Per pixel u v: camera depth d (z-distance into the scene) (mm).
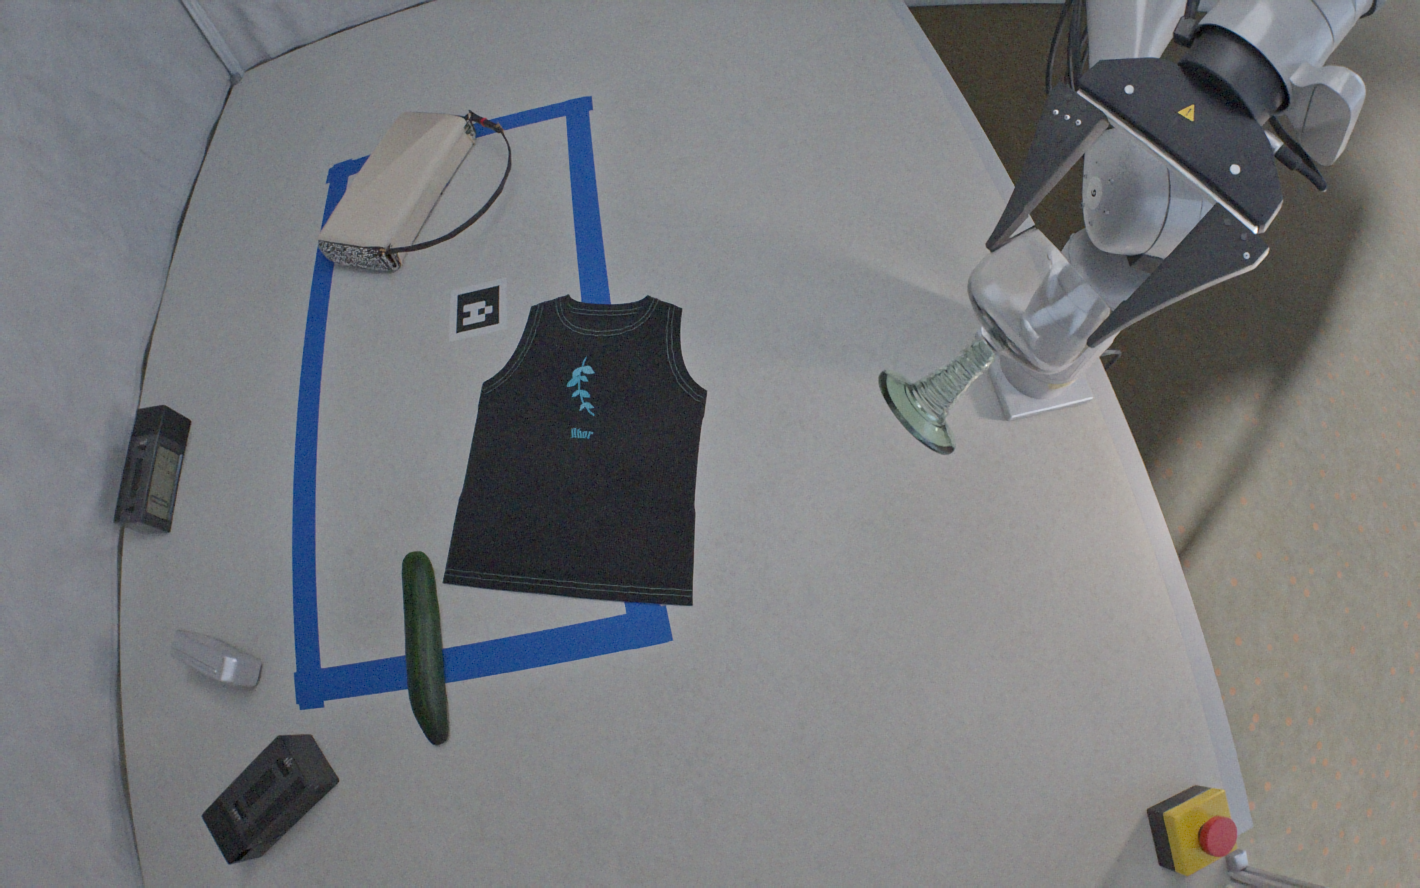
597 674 597
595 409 693
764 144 844
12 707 370
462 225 722
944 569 643
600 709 585
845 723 587
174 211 796
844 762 574
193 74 813
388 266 737
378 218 727
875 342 734
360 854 515
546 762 564
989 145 863
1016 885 529
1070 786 564
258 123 887
